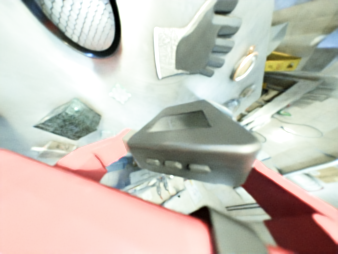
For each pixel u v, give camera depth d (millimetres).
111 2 92
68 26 101
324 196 1331
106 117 211
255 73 338
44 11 89
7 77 110
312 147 1442
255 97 539
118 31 108
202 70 215
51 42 104
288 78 1390
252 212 1960
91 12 100
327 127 1355
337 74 1034
